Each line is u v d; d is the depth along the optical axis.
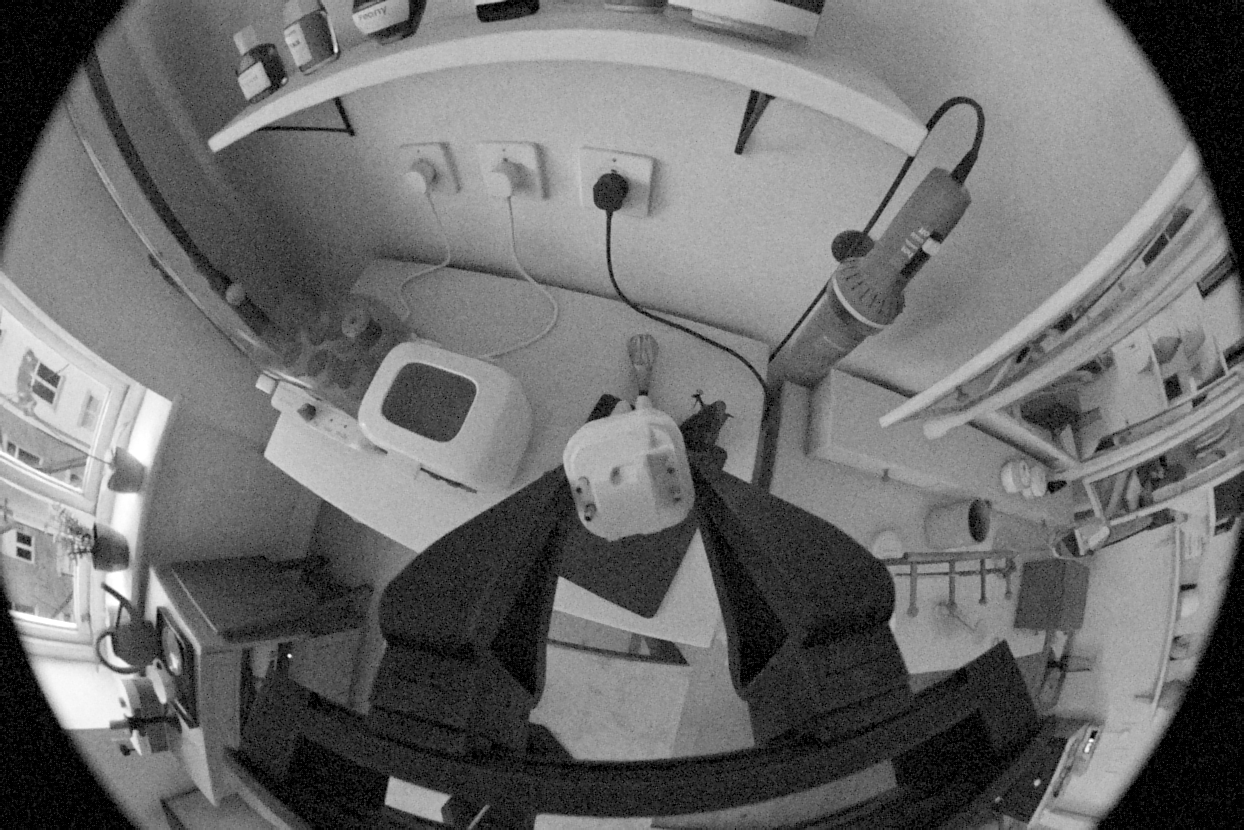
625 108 0.266
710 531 0.098
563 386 0.467
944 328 0.352
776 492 0.500
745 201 0.327
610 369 0.477
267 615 0.547
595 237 0.442
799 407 0.552
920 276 0.308
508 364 0.477
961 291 0.291
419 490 0.410
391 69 0.130
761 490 0.087
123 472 0.292
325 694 0.700
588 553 0.389
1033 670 0.509
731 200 0.332
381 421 0.328
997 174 0.157
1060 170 0.100
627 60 0.122
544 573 0.091
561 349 0.487
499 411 0.339
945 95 0.132
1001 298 0.261
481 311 0.510
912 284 0.324
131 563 0.274
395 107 0.283
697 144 0.284
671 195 0.351
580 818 0.324
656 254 0.441
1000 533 0.448
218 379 0.600
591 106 0.271
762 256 0.387
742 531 0.073
